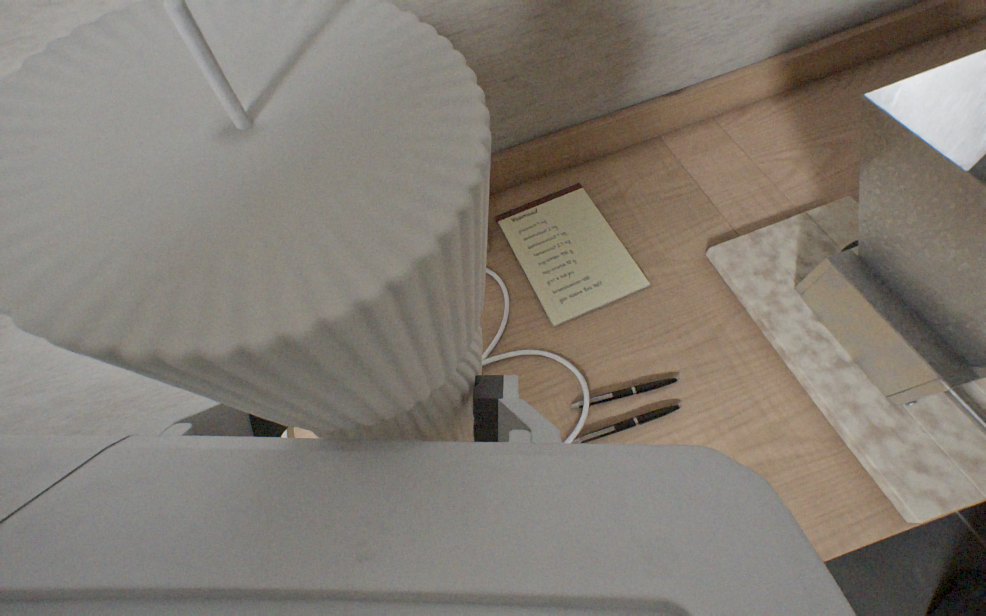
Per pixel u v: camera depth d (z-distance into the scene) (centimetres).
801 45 70.3
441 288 6.2
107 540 7.8
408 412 12.6
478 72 55.1
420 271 5.5
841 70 75.7
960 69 34.0
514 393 13.8
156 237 5.2
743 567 7.2
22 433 87.8
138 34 6.8
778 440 49.6
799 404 51.2
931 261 37.4
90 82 6.3
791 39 68.5
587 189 70.3
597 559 7.4
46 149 5.7
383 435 12.7
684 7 57.3
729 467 9.4
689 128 74.0
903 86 33.5
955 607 102.1
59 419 87.9
